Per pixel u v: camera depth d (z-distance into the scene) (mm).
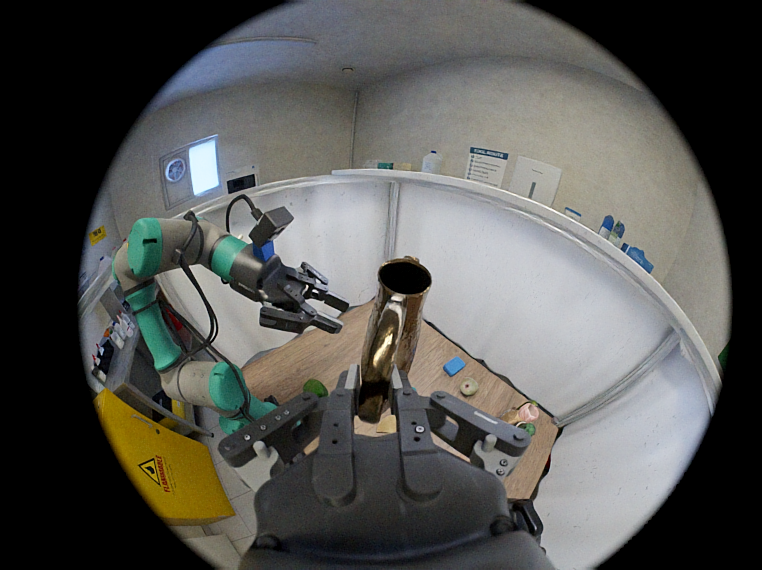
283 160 1276
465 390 610
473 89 627
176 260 85
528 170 706
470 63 461
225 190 899
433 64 596
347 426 58
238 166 956
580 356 414
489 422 66
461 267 659
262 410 241
